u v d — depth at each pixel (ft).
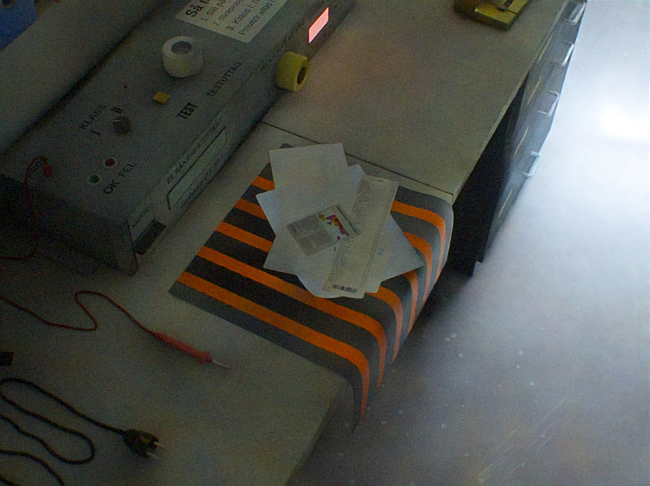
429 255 5.449
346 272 5.259
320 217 5.514
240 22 5.971
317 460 7.701
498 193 7.957
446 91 6.267
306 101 6.176
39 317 5.015
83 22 5.704
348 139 5.954
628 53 11.174
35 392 4.736
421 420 7.957
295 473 4.540
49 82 5.622
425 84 6.308
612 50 11.204
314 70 6.379
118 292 5.150
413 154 5.879
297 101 6.174
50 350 4.899
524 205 9.560
